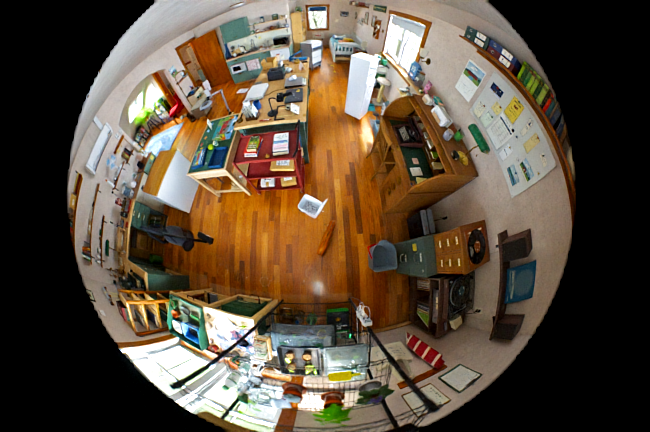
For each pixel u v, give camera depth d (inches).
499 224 28.67
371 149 94.76
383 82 95.81
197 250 72.63
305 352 26.91
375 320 59.69
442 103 49.08
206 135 66.92
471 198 44.05
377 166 92.27
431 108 51.03
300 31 107.23
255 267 70.95
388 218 80.10
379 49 99.47
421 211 65.25
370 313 61.47
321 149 97.12
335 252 74.17
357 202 83.77
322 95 120.46
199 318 33.40
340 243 75.81
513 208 22.64
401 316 59.24
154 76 65.31
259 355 23.88
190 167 59.37
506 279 18.30
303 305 64.04
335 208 82.68
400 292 64.75
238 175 82.47
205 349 25.96
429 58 48.26
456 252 35.41
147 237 64.26
